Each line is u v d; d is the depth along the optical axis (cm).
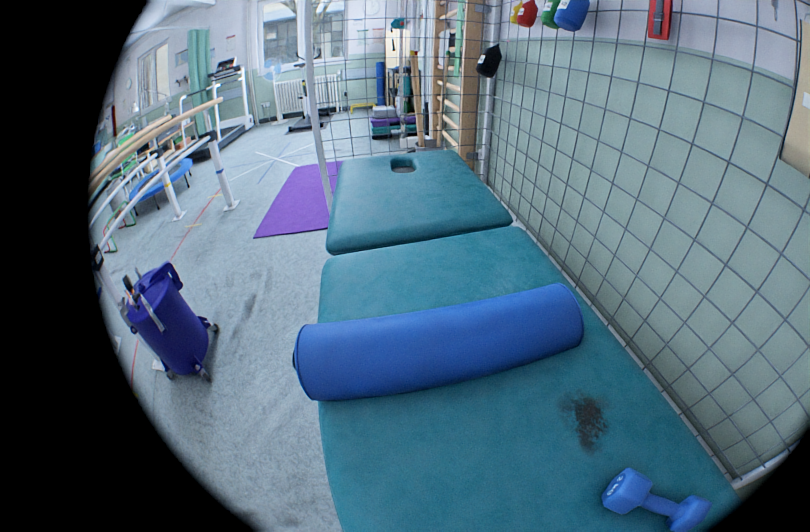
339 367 33.0
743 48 33.1
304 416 62.3
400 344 37.0
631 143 70.0
